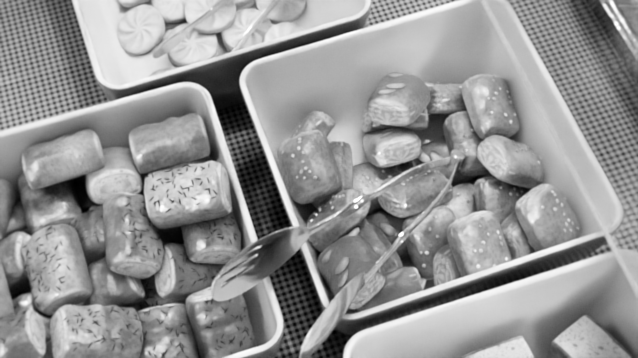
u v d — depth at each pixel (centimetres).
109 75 92.1
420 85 90.7
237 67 88.7
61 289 77.7
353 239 84.0
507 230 84.8
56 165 82.3
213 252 80.2
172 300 82.4
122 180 83.5
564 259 80.7
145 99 85.3
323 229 86.1
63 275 77.9
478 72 96.0
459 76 96.5
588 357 79.2
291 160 87.4
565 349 79.6
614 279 80.8
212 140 87.0
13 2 105.0
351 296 72.5
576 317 83.8
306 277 90.0
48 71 100.8
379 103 89.1
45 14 104.2
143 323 79.5
